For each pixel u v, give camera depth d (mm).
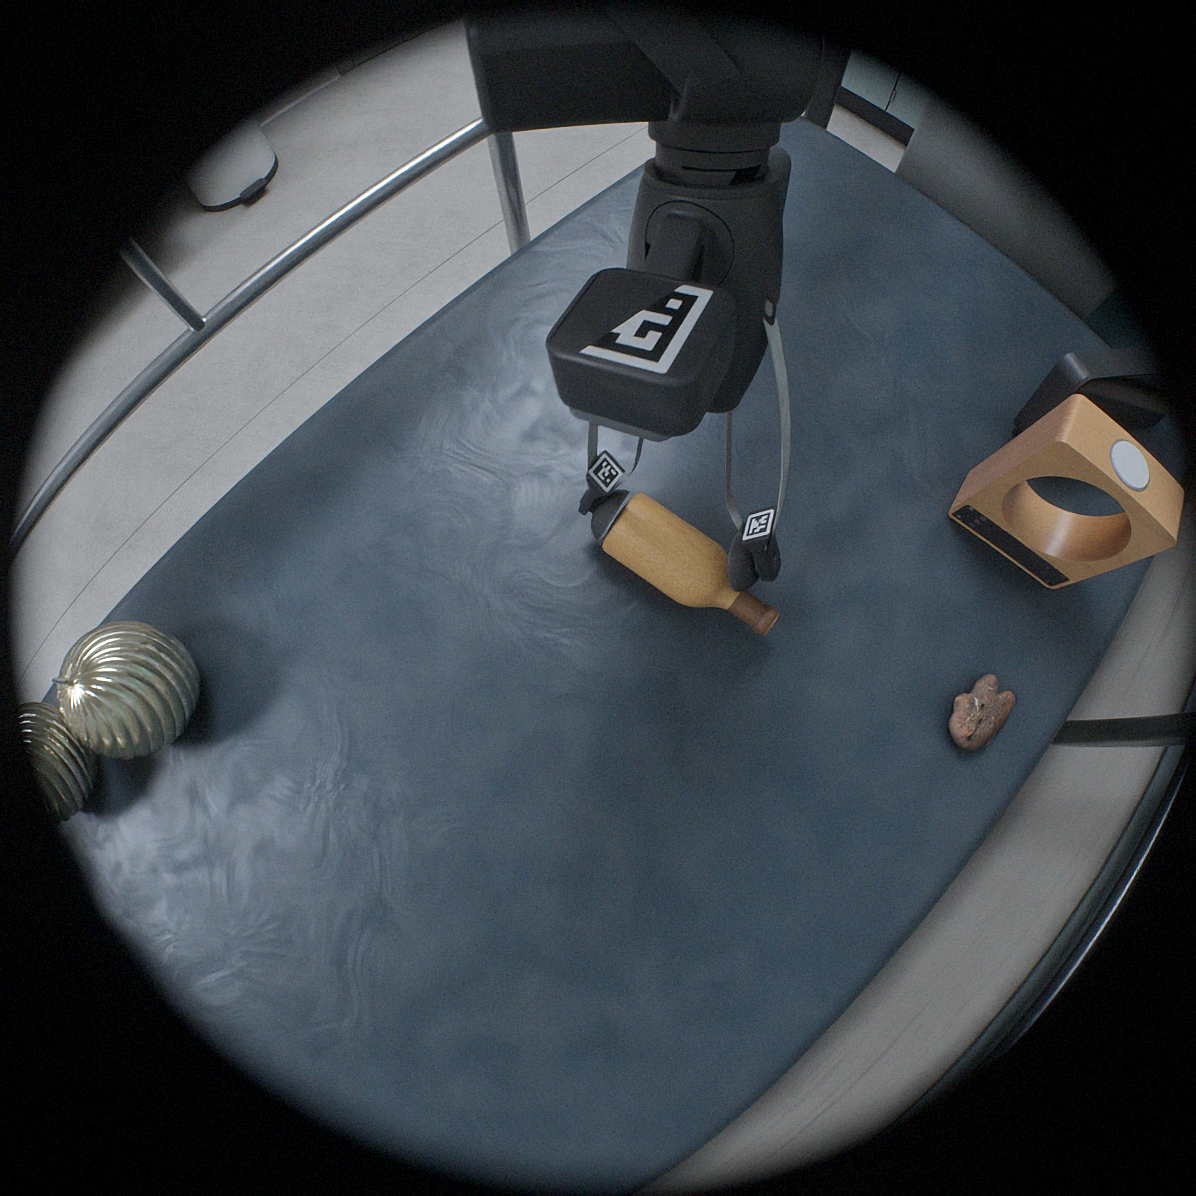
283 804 354
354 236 1389
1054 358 433
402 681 373
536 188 1417
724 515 399
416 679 374
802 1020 320
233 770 359
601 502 351
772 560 318
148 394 353
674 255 167
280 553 396
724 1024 320
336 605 386
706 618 382
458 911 339
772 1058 314
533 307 444
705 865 344
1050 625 378
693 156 154
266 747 363
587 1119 306
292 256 369
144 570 1170
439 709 369
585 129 1478
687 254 166
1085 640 375
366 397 426
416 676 374
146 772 358
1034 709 364
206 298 1355
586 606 384
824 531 396
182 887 339
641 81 119
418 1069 314
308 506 404
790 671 373
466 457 412
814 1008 321
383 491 406
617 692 370
